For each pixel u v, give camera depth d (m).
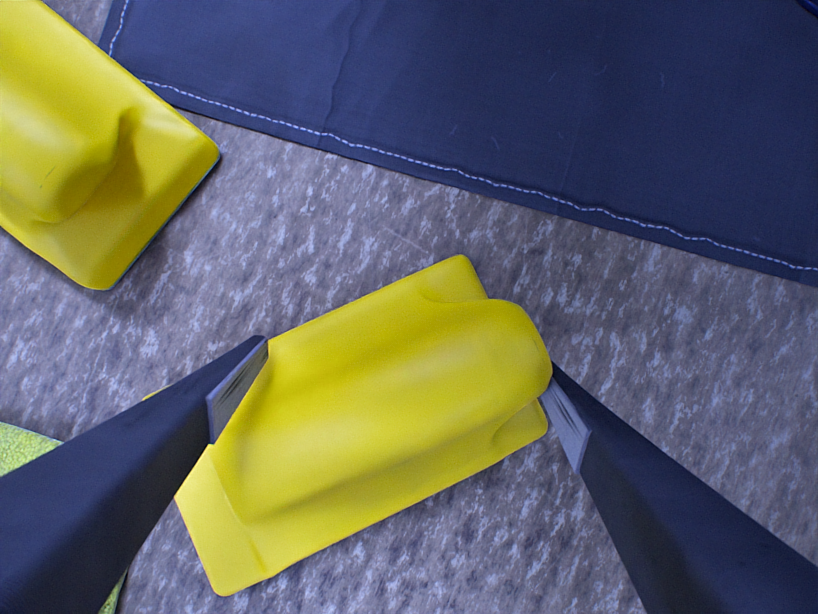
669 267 0.155
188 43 0.161
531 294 0.155
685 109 0.158
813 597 0.055
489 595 0.148
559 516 0.150
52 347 0.155
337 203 0.158
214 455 0.131
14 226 0.142
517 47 0.160
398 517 0.150
